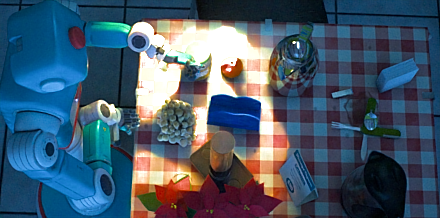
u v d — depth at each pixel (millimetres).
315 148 2157
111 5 3110
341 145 2161
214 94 2202
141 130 2167
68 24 1552
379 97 2206
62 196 2714
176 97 2198
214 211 1790
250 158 2145
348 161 2146
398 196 1895
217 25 2268
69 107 1705
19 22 1549
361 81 2220
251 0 2618
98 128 1922
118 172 2744
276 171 2135
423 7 3127
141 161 2139
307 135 2168
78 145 2088
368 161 1951
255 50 2245
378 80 2188
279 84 2129
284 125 2176
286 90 2144
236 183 2102
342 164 2144
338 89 2212
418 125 2182
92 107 1947
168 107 2161
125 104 2982
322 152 2154
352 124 2179
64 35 1527
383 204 1898
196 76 2031
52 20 1520
